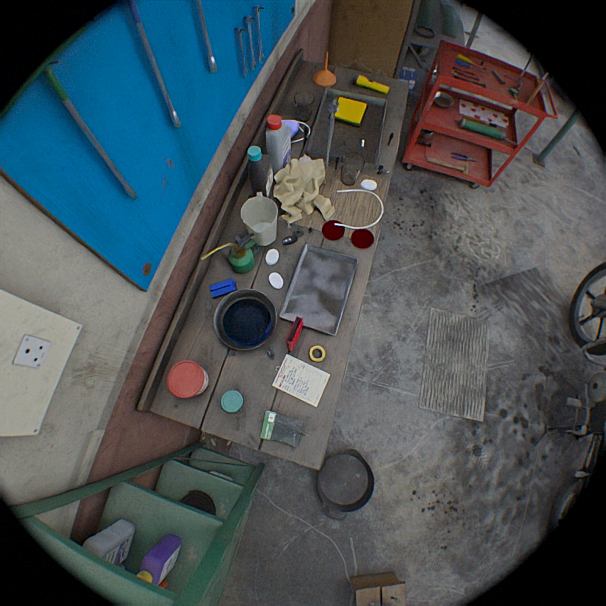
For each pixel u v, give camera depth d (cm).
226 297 93.4
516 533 143.5
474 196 212.5
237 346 91.6
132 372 79.6
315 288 101.0
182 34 54.7
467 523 147.4
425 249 198.8
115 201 54.0
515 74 155.6
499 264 195.1
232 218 110.1
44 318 41.7
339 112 123.3
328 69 136.7
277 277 101.4
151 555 61.6
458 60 152.2
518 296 187.8
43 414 45.2
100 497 76.4
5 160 31.4
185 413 89.2
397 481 155.8
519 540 141.9
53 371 45.8
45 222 42.4
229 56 75.6
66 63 33.9
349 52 196.3
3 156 30.8
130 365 77.8
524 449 158.5
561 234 202.7
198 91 68.0
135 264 65.8
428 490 153.9
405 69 222.8
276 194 112.3
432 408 167.0
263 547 146.4
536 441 159.5
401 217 206.7
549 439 159.5
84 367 60.1
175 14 50.1
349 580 140.3
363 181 113.4
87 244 50.5
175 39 53.5
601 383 130.8
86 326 57.9
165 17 48.0
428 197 212.0
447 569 139.9
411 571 140.6
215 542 63.7
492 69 155.7
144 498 77.9
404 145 227.6
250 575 141.7
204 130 76.8
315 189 106.2
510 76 154.4
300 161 113.8
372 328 182.5
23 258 40.3
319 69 136.7
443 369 173.8
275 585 140.0
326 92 128.4
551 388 168.9
